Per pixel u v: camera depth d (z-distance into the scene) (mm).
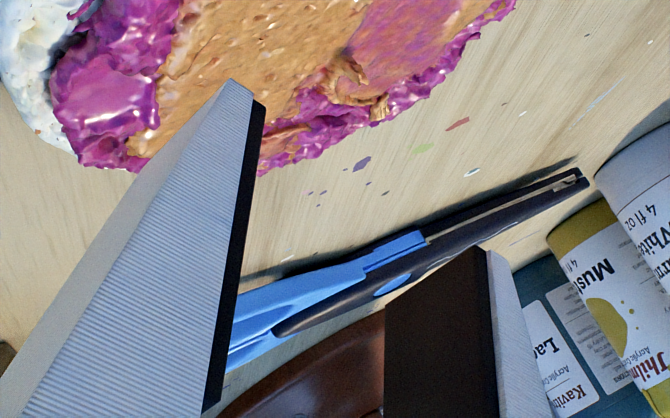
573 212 408
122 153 125
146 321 63
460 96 204
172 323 65
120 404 58
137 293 64
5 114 122
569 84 237
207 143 78
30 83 107
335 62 131
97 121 115
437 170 245
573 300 470
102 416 57
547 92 234
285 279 250
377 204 245
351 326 375
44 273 175
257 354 286
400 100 160
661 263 338
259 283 255
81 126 114
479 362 89
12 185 140
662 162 334
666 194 332
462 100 207
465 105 211
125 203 84
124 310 62
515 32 187
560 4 186
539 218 379
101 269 67
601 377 455
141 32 100
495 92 214
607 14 206
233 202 76
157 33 103
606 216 406
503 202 301
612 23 213
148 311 64
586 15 199
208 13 105
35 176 141
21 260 164
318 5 116
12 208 146
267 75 125
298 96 140
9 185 139
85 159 121
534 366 93
